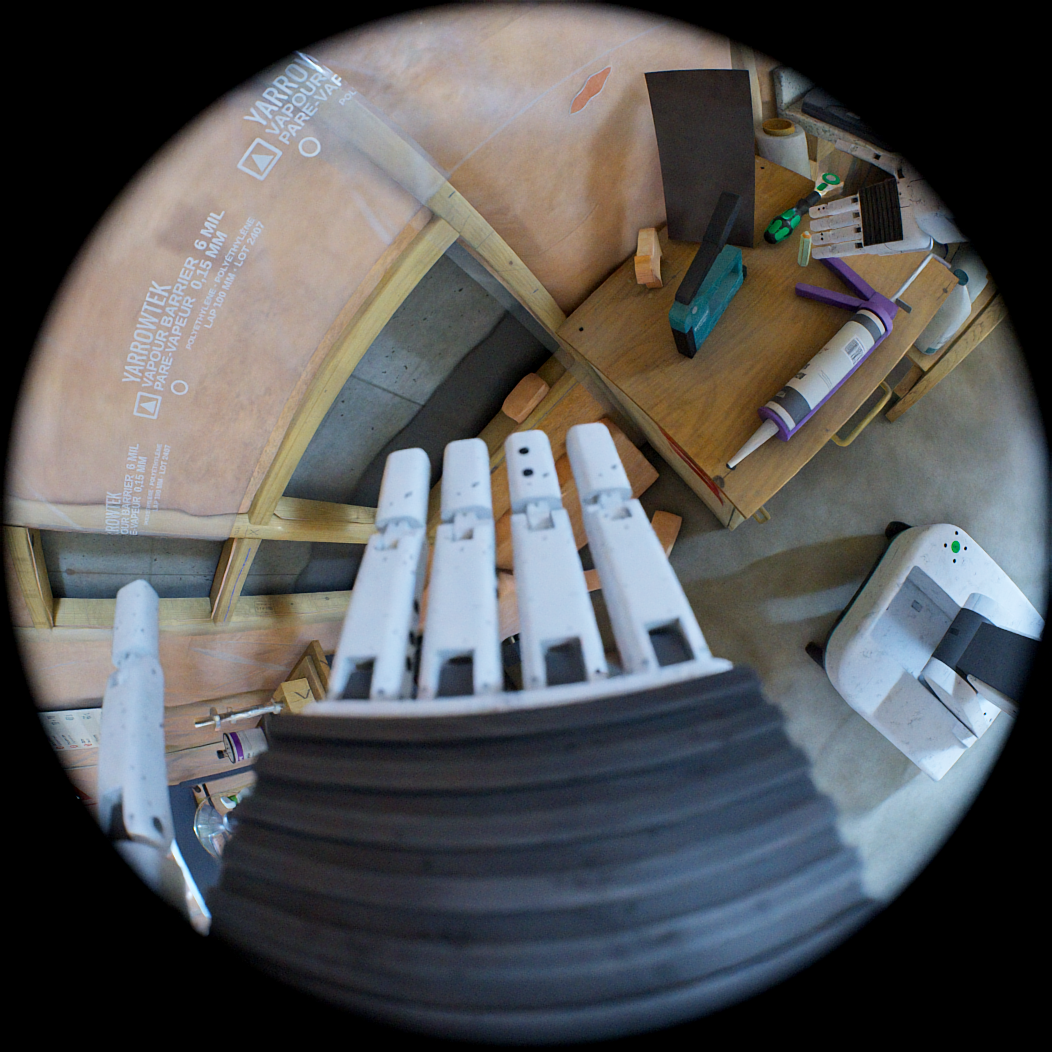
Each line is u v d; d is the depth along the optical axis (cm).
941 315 45.8
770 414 36.6
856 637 61.4
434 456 88.3
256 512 52.7
